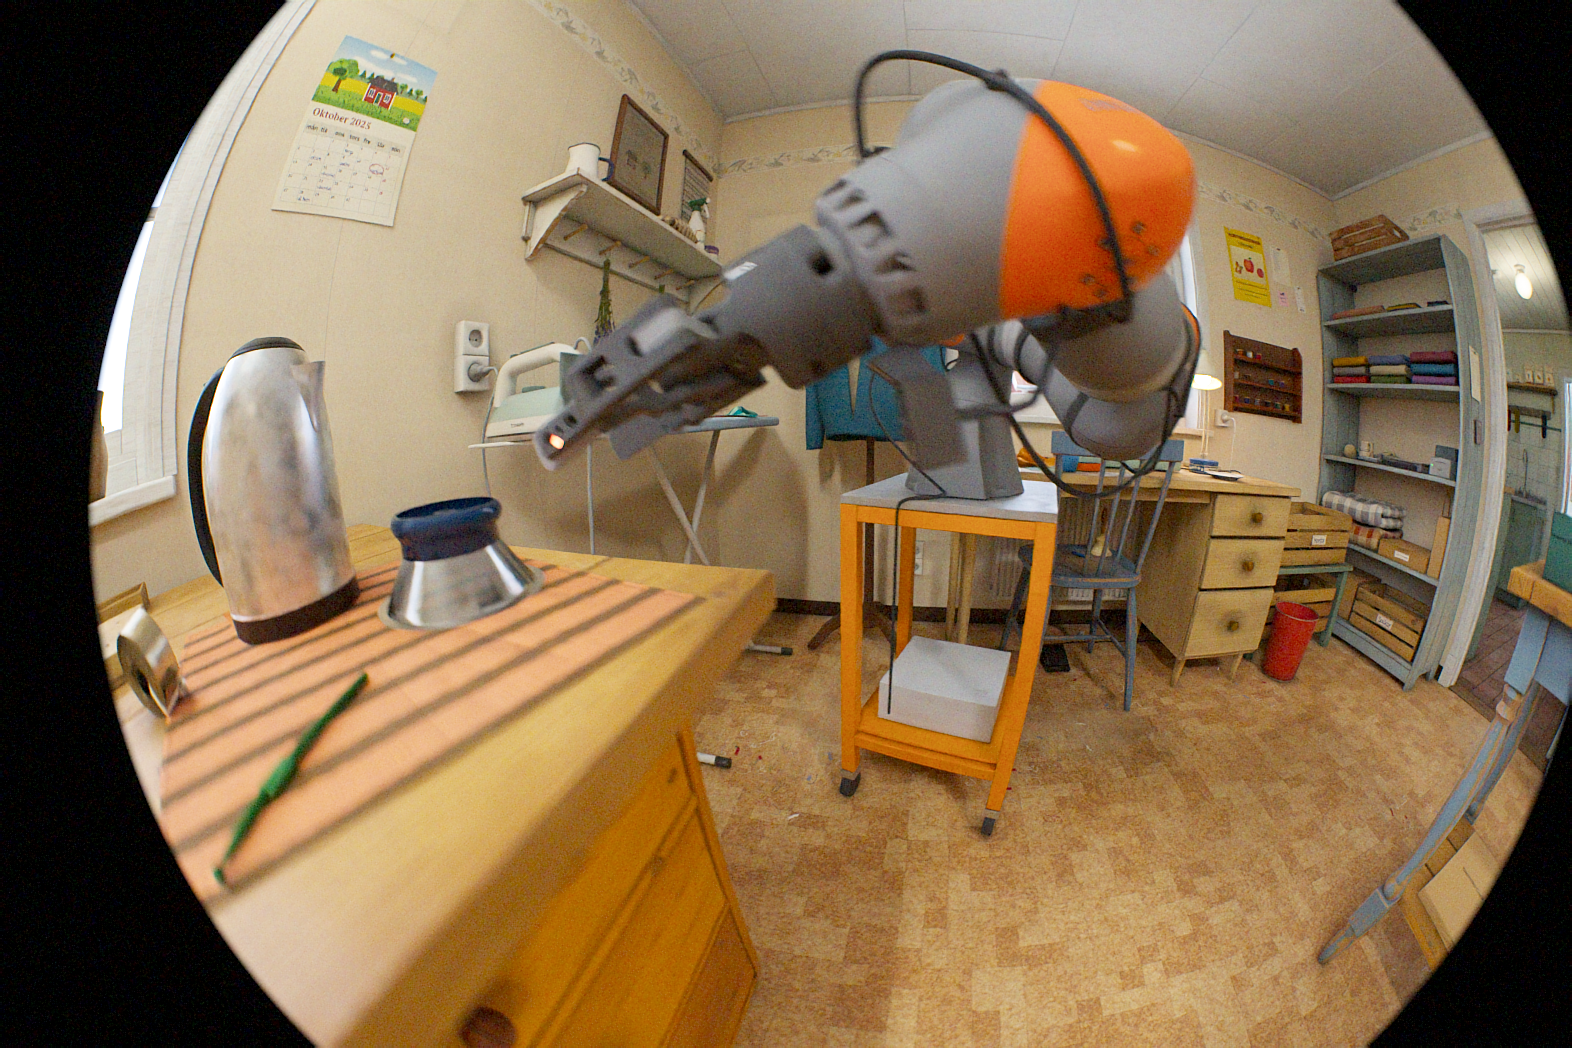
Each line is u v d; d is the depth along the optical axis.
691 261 1.326
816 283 0.172
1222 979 0.266
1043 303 0.188
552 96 0.651
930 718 0.873
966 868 0.705
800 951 0.528
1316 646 1.208
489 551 0.244
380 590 0.230
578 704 0.155
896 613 1.907
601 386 0.172
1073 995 0.369
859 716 0.903
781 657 1.604
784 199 1.628
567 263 0.909
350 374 0.411
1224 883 0.474
